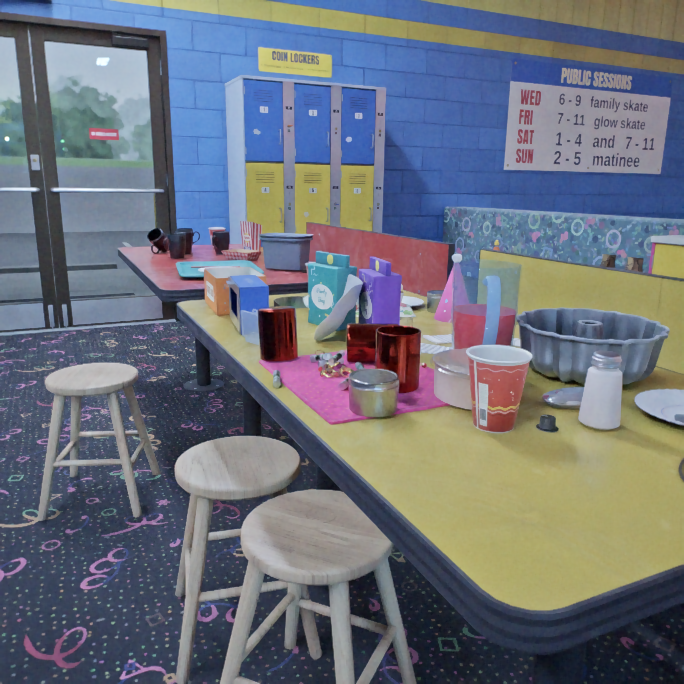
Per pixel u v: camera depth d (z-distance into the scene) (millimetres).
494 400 844
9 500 2122
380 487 702
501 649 1465
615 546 592
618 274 1682
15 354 3917
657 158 6753
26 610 1578
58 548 1847
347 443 821
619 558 573
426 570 599
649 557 575
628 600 532
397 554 1838
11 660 1413
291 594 1362
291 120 4475
